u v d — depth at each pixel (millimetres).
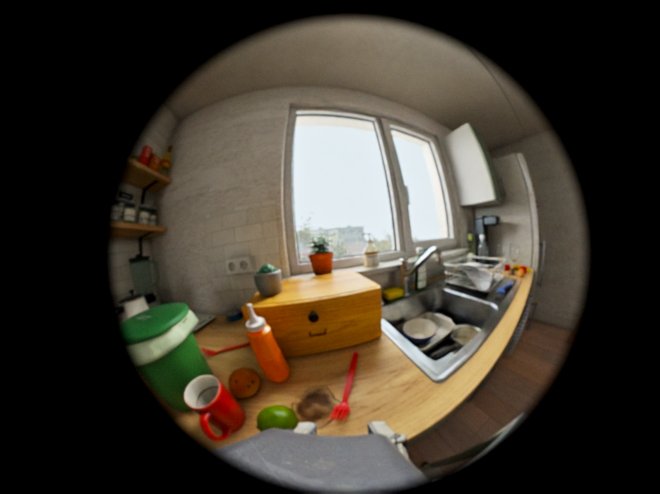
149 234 248
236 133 440
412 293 649
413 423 99
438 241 878
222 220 482
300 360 288
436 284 705
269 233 559
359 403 162
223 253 495
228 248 502
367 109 651
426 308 635
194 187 405
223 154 440
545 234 559
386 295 609
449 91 426
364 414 137
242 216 514
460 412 344
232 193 493
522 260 552
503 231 710
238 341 328
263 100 441
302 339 301
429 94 534
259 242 548
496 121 477
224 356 240
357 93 611
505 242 704
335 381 222
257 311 268
